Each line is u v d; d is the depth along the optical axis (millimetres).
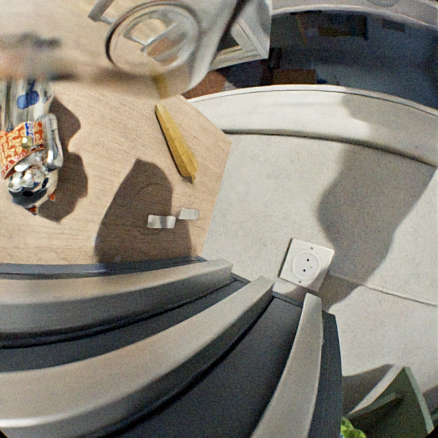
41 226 124
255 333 147
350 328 218
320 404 57
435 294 122
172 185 270
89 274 158
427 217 160
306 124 288
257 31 268
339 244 262
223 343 112
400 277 182
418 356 101
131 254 234
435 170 147
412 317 145
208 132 304
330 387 72
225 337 111
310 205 300
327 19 1251
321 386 75
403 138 174
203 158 313
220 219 408
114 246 208
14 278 81
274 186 345
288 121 308
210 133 309
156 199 251
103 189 180
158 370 56
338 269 256
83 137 142
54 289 74
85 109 132
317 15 1265
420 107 143
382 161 222
